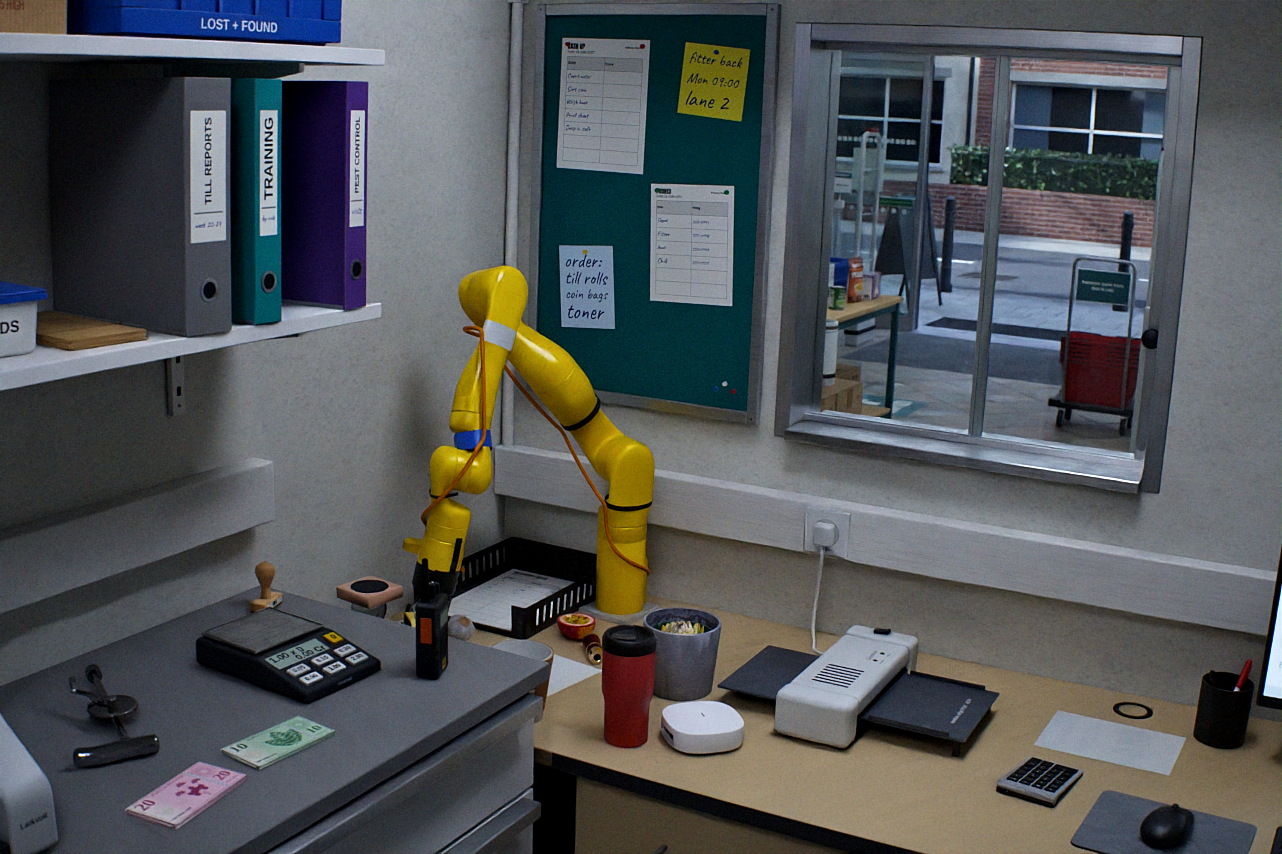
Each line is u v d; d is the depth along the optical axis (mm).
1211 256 2165
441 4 2489
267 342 2214
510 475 2832
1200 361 2200
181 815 1493
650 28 2556
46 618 1874
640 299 2661
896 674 2288
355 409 2436
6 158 1718
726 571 2685
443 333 2639
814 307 2600
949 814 1914
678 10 2517
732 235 2547
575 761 2055
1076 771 2024
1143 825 1825
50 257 1806
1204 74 2121
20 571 1769
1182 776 2028
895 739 2152
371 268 2423
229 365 2144
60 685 1824
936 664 2459
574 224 2703
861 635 2381
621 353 2701
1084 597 2309
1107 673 2357
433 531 2315
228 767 1631
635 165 2618
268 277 1777
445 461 2290
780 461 2592
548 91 2682
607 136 2636
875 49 2443
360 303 1952
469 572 2824
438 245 2587
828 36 2406
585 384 2506
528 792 2033
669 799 1986
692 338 2622
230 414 2160
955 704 2202
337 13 1838
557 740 2113
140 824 1480
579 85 2646
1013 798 1962
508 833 1931
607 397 2725
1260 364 2154
